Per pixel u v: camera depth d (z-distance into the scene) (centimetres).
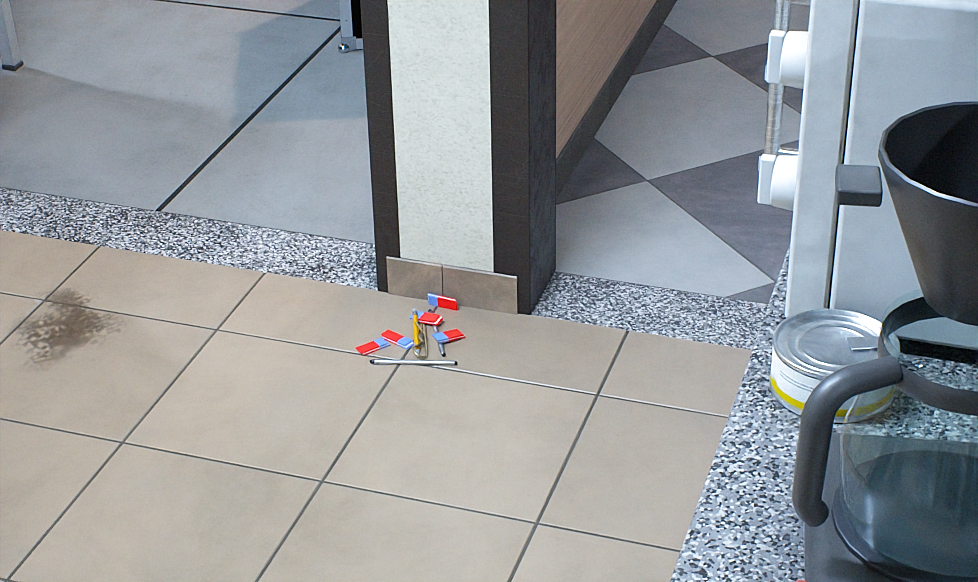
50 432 271.1
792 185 124.3
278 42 399.2
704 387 277.7
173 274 311.4
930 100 113.7
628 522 249.3
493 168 284.4
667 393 276.5
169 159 350.1
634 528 248.1
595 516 250.6
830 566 99.2
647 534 246.9
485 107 279.5
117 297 305.1
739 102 366.8
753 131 355.0
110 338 293.8
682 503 252.7
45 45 400.7
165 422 272.7
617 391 277.2
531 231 289.6
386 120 286.4
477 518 250.8
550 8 280.1
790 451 114.8
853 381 92.9
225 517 252.2
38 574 242.4
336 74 383.4
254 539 247.9
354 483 258.4
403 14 275.7
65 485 259.6
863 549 99.8
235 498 256.0
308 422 271.9
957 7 110.1
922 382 92.9
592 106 349.7
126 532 249.8
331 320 297.1
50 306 303.0
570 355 286.3
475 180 287.1
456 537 247.3
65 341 293.0
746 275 306.8
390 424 270.9
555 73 289.2
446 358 286.4
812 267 122.9
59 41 402.5
